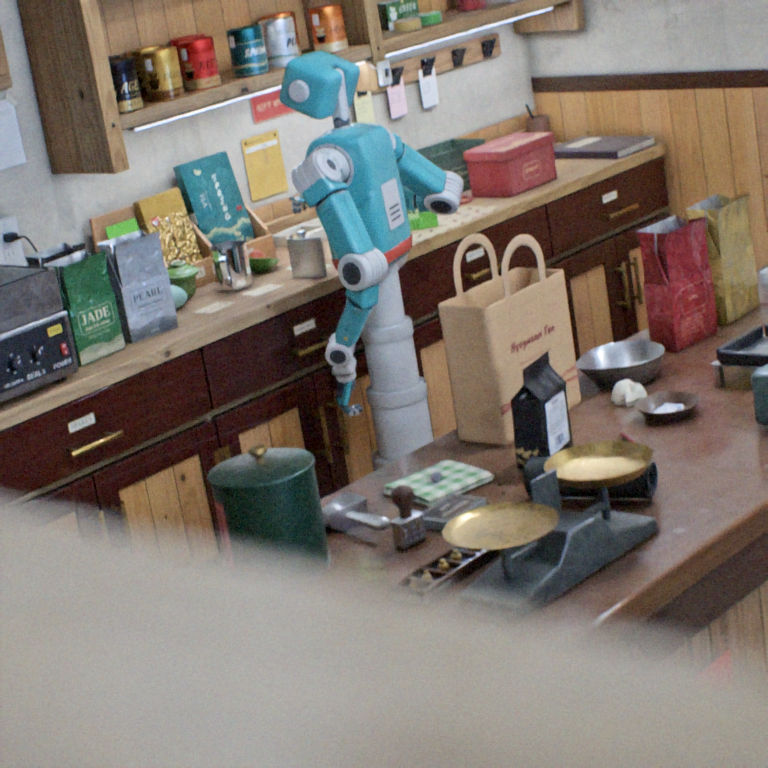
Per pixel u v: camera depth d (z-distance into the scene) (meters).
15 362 3.573
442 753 0.203
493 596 2.286
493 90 5.286
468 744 0.204
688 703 0.205
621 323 5.056
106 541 0.286
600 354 3.172
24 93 4.089
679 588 2.355
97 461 3.747
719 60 4.959
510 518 2.325
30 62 4.084
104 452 3.759
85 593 0.267
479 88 5.240
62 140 4.095
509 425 2.896
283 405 4.126
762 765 0.189
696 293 3.235
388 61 4.594
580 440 2.863
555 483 2.374
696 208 3.335
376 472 2.876
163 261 3.948
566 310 2.990
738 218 3.335
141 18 4.301
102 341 3.832
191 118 4.458
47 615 0.261
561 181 4.841
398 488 2.531
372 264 3.782
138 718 0.224
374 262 3.788
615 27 5.157
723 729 0.198
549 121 5.322
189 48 4.191
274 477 2.453
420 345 4.449
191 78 4.215
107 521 3.779
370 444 4.359
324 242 4.584
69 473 3.697
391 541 2.586
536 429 2.731
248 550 2.476
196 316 4.057
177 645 0.243
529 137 4.840
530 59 5.400
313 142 3.888
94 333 3.814
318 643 0.237
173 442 3.895
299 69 3.854
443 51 5.086
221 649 0.240
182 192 4.388
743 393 2.950
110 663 0.241
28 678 0.241
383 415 4.054
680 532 2.445
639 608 2.291
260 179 4.638
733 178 5.040
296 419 4.171
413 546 2.554
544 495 2.360
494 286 3.000
